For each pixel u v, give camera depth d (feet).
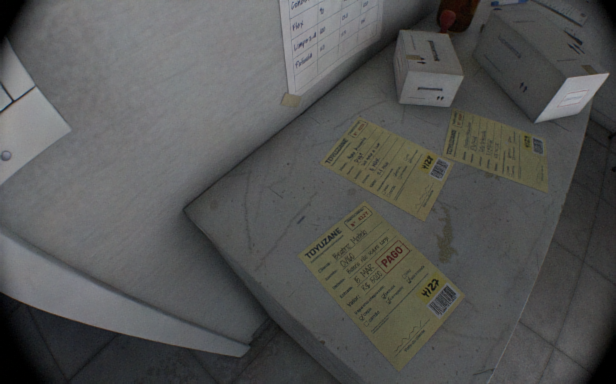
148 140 0.854
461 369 0.840
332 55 1.363
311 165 1.262
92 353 3.307
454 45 1.781
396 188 1.196
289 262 1.030
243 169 1.249
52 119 0.488
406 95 1.425
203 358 3.353
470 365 0.845
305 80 1.308
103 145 0.745
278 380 3.241
